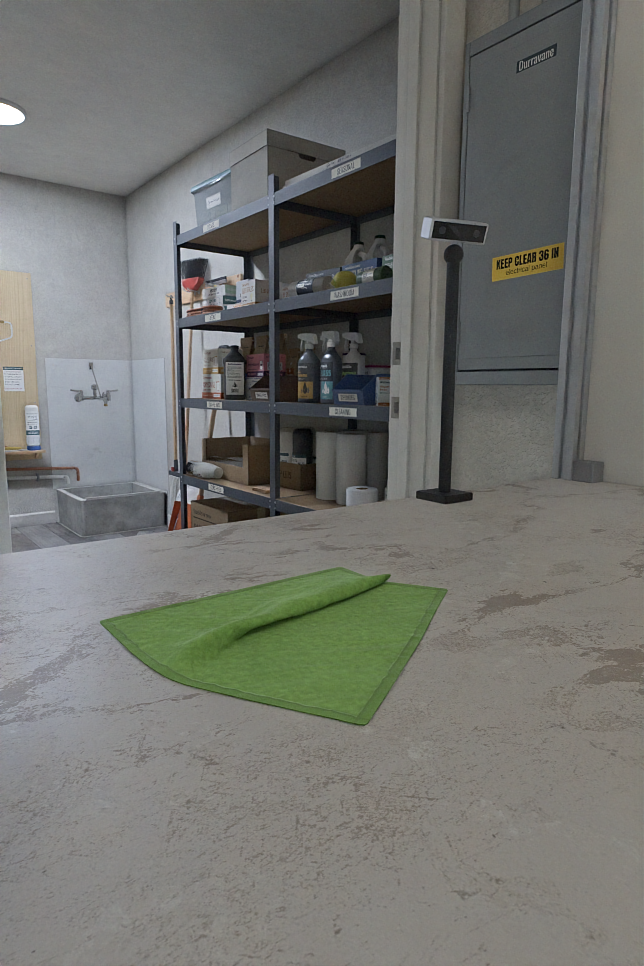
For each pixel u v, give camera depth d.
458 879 0.208
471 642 0.402
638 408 1.045
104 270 4.637
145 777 0.261
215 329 3.280
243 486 2.883
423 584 0.520
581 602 0.479
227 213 2.650
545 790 0.254
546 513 0.820
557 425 1.126
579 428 1.118
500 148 1.304
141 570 0.554
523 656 0.381
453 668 0.364
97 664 0.366
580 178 1.056
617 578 0.540
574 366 1.089
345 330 2.785
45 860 0.215
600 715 0.313
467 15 1.457
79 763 0.270
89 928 0.188
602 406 1.095
